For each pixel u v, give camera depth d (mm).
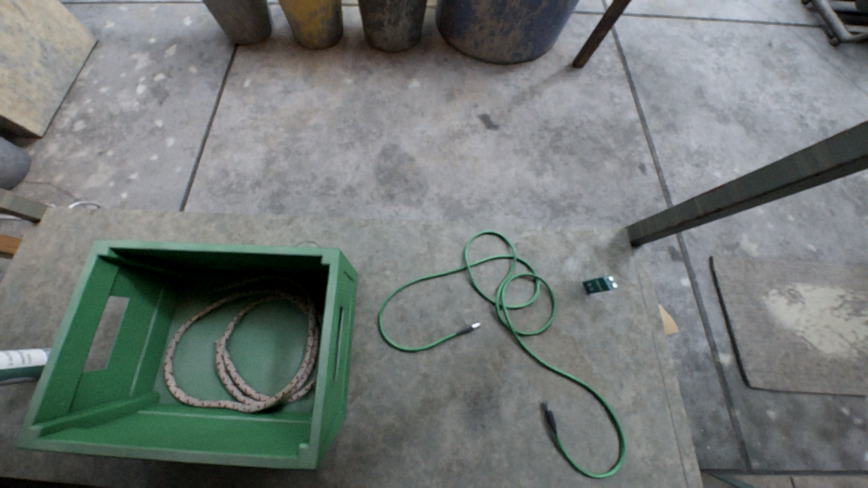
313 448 224
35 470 330
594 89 834
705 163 750
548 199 710
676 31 924
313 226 440
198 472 333
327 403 247
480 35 798
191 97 815
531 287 411
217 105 815
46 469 331
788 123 798
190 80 837
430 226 442
